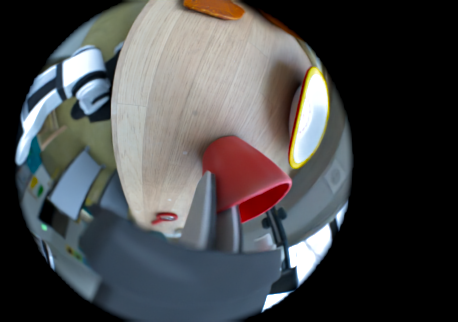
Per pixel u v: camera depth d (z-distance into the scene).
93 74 0.120
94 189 1.563
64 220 1.464
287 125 0.108
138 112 0.103
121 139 0.124
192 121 0.115
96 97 0.336
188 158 0.152
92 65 0.099
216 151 0.109
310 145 0.097
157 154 0.145
